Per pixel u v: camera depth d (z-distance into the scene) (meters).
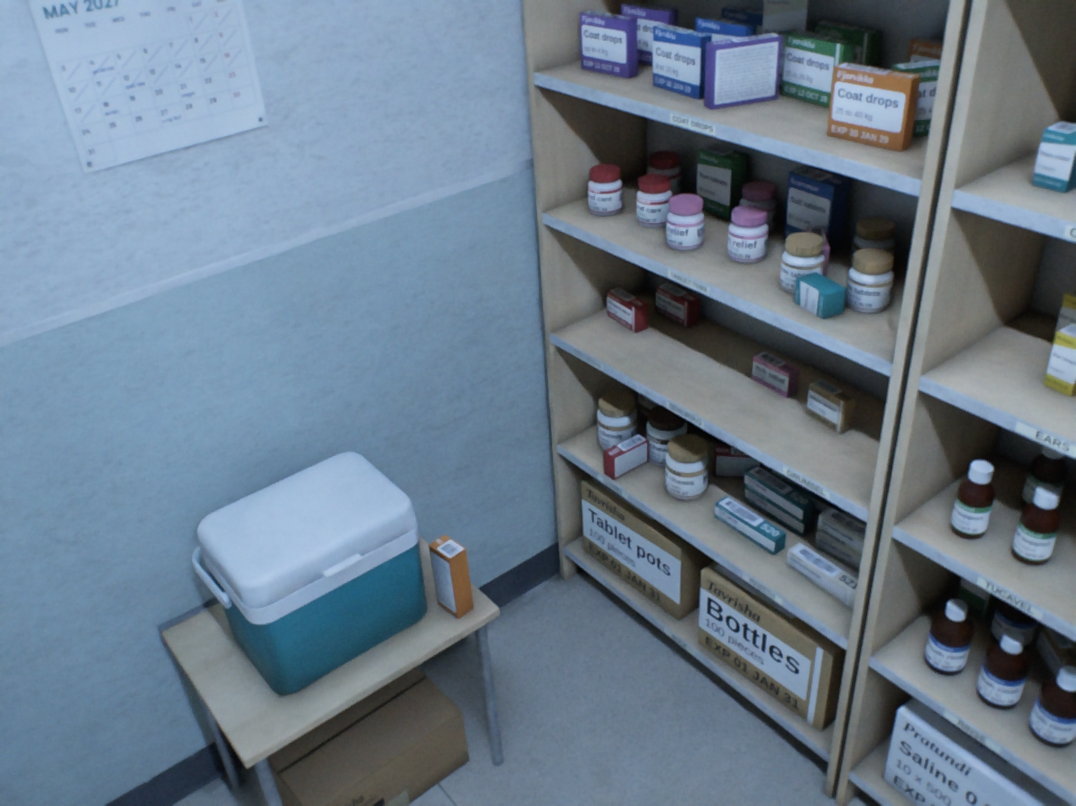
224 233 1.642
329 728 2.015
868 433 1.772
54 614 1.732
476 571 2.391
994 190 1.245
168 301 1.629
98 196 1.493
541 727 2.183
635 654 2.341
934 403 1.474
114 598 1.794
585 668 2.315
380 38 1.674
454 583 1.793
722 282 1.692
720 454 2.143
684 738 2.134
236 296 1.702
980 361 1.431
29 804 1.861
